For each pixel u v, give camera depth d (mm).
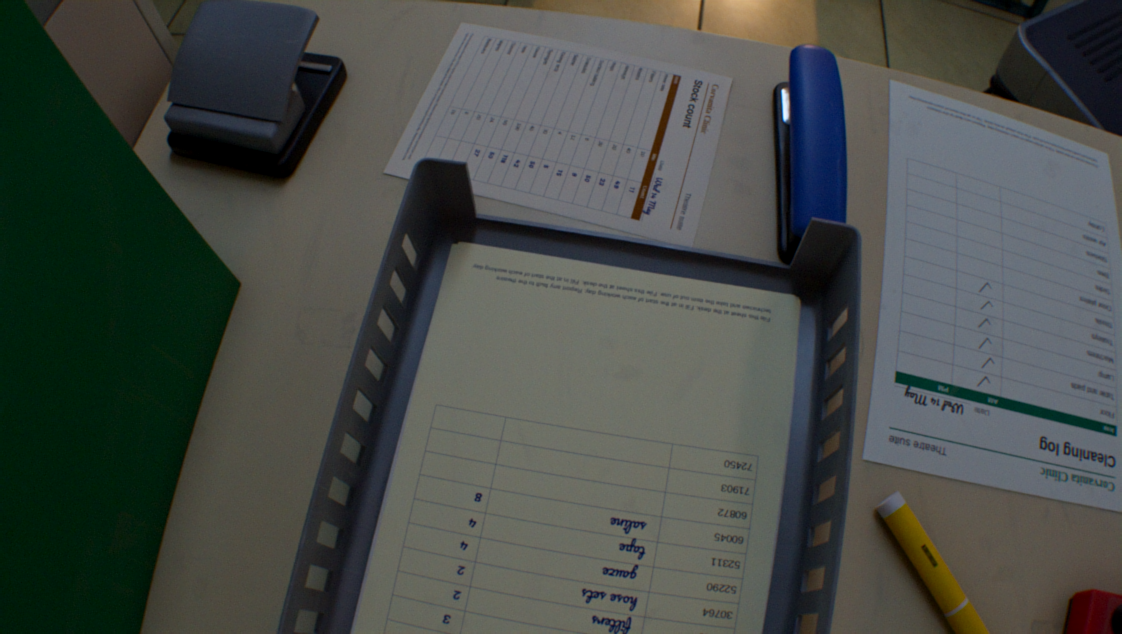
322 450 431
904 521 380
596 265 459
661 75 531
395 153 514
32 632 287
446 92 534
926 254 463
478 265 463
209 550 408
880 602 377
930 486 402
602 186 494
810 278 453
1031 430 409
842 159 435
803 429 418
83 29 472
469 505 404
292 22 481
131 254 354
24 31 243
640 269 464
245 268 484
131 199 346
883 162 494
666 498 400
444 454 416
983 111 511
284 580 400
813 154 436
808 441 414
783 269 453
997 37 1506
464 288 457
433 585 387
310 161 517
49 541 304
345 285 475
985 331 438
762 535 388
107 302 339
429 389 432
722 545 388
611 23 556
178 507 419
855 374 366
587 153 505
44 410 298
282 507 418
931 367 431
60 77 273
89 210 314
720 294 447
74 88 285
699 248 473
